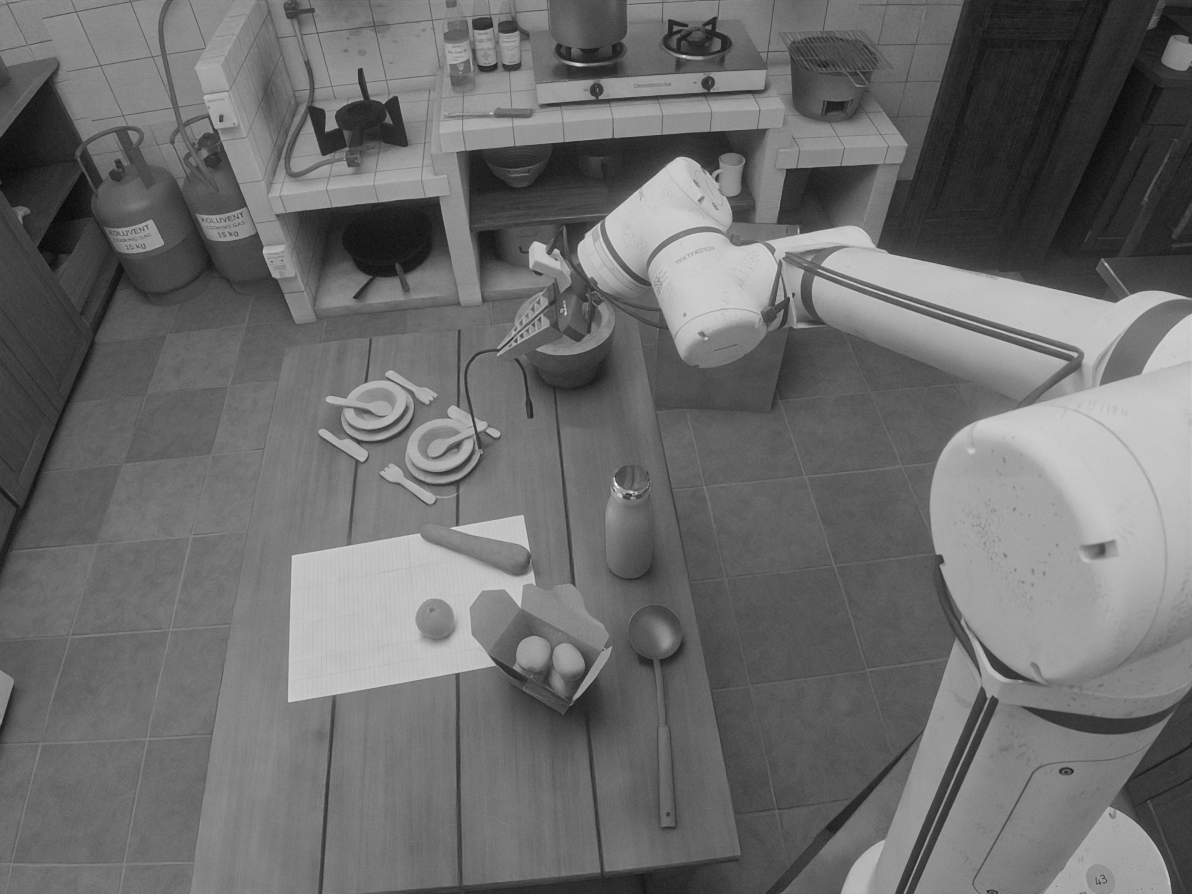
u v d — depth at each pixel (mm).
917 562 2089
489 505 1288
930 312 552
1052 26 2095
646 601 1169
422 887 928
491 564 1217
